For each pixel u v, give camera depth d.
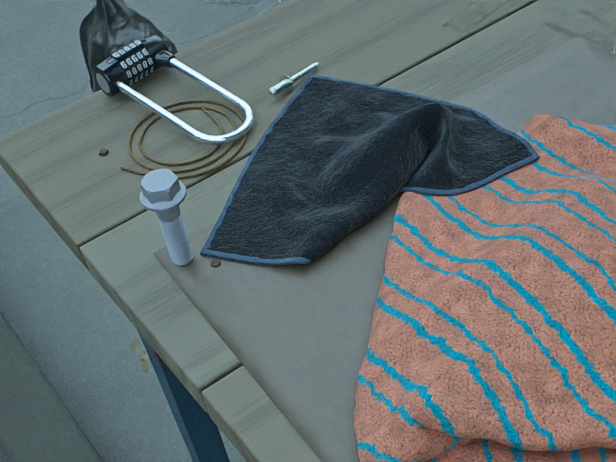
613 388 0.340
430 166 0.476
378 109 0.542
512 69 0.558
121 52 0.570
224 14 2.195
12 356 1.359
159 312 0.451
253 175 0.509
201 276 0.462
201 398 0.424
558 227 0.400
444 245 0.440
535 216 0.418
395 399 0.359
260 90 0.574
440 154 0.475
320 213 0.473
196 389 0.419
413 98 0.546
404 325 0.385
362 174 0.478
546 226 0.402
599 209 0.412
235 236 0.478
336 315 0.434
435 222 0.458
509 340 0.355
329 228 0.459
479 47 0.579
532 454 0.347
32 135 0.568
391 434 0.349
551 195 0.432
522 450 0.351
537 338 0.355
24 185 0.541
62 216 0.510
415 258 0.434
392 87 0.560
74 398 1.429
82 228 0.501
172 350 0.432
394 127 0.476
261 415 0.400
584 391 0.342
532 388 0.343
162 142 0.548
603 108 0.520
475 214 0.461
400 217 0.465
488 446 0.356
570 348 0.351
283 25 0.624
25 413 1.281
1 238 1.716
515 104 0.532
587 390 0.342
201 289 0.457
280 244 0.469
